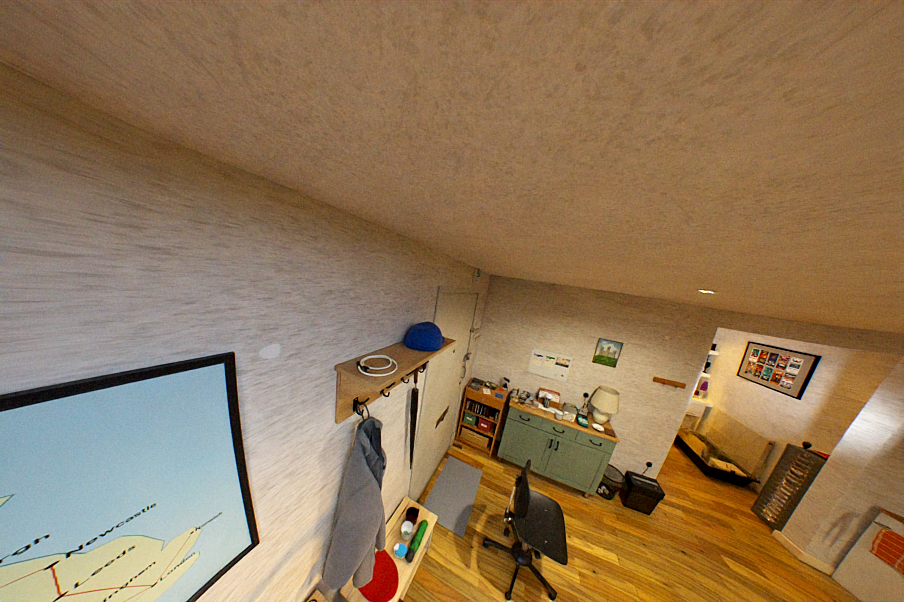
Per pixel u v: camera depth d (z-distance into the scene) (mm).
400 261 854
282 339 478
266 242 407
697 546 1470
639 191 238
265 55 128
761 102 107
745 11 78
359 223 622
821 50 86
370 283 721
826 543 1425
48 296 194
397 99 165
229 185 329
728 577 1295
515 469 2234
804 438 1817
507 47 111
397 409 1079
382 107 176
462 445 2476
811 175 149
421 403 1356
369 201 456
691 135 141
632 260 592
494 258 1080
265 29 110
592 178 235
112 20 116
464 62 126
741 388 2535
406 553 1037
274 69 139
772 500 1680
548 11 89
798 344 2013
